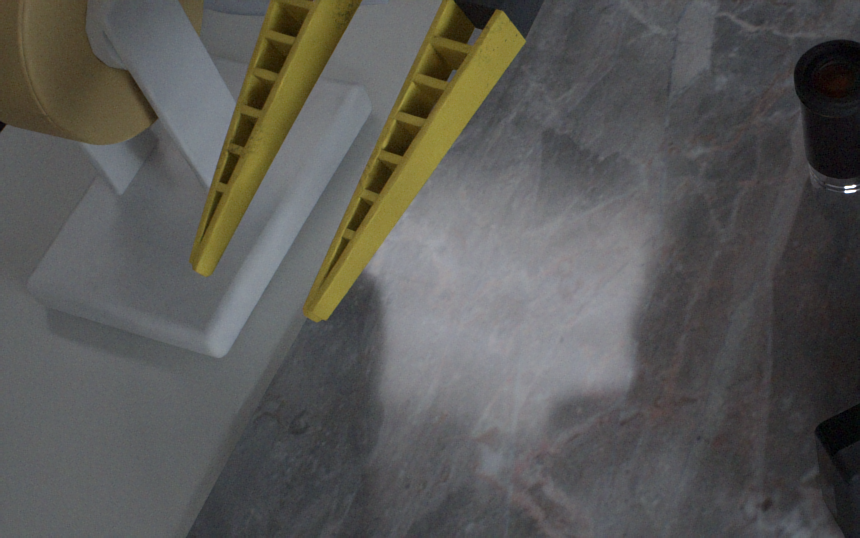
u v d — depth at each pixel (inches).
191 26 21.82
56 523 22.16
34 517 22.27
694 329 22.81
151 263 23.89
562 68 26.39
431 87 16.72
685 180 24.55
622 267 23.66
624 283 23.47
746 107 25.34
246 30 28.22
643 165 24.84
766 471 21.25
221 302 23.24
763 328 22.68
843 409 21.70
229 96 23.18
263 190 24.52
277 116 17.42
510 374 22.72
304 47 17.48
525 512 21.30
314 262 24.59
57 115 20.14
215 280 23.51
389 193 16.44
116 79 21.22
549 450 21.86
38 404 23.55
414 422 22.41
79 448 22.94
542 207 24.57
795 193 24.13
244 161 17.11
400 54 27.25
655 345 22.73
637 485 21.36
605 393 22.33
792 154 24.61
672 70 26.04
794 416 21.73
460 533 21.22
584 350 22.82
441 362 22.99
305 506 21.76
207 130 22.82
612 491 21.35
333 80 25.88
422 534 21.27
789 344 22.46
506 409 22.36
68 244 24.38
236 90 26.03
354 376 23.03
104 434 23.04
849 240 23.46
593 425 22.02
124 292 23.60
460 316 23.47
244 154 17.14
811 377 22.08
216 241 17.07
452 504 21.51
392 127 16.69
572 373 22.60
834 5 26.53
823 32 26.17
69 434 23.12
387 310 23.70
